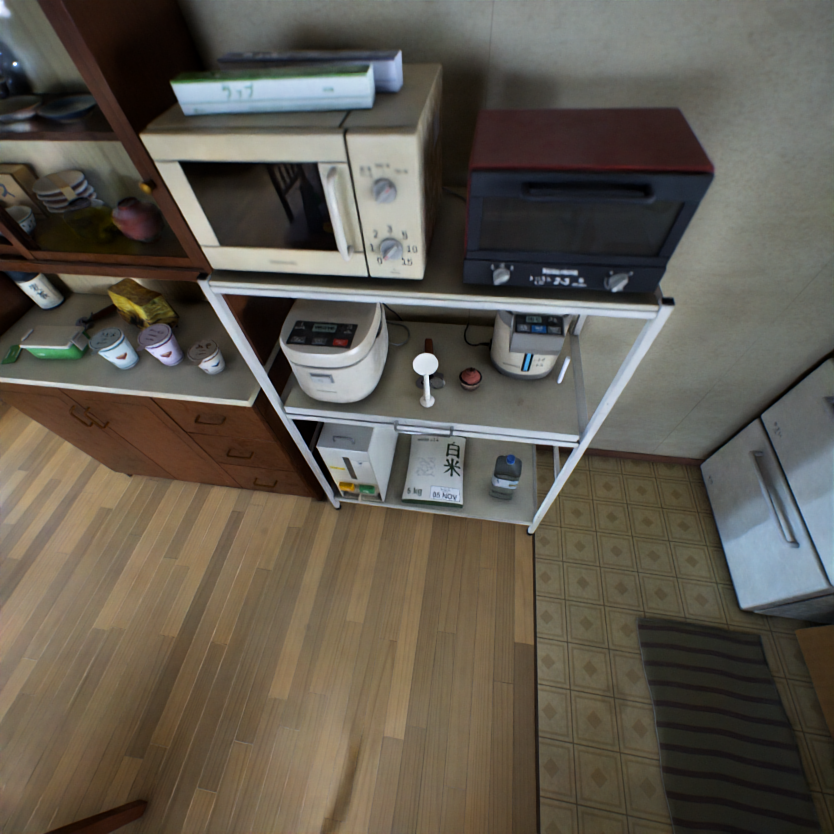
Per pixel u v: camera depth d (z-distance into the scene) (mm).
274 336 1286
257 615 1604
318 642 1536
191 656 1532
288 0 759
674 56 741
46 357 1307
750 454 1437
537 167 562
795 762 1259
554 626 1524
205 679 1485
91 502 1940
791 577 1262
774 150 835
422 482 1687
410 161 572
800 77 738
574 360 1213
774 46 711
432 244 831
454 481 1687
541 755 1310
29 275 1368
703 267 1070
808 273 1040
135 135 719
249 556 1744
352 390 1064
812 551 1201
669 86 777
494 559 1680
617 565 1640
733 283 1095
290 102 602
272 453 1453
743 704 1353
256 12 781
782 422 1359
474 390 1142
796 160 844
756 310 1153
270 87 589
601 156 565
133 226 982
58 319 1435
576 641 1492
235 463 1590
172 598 1659
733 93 771
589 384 1526
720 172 883
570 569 1641
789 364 1297
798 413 1297
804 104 768
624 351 1360
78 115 804
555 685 1417
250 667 1500
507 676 1440
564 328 931
